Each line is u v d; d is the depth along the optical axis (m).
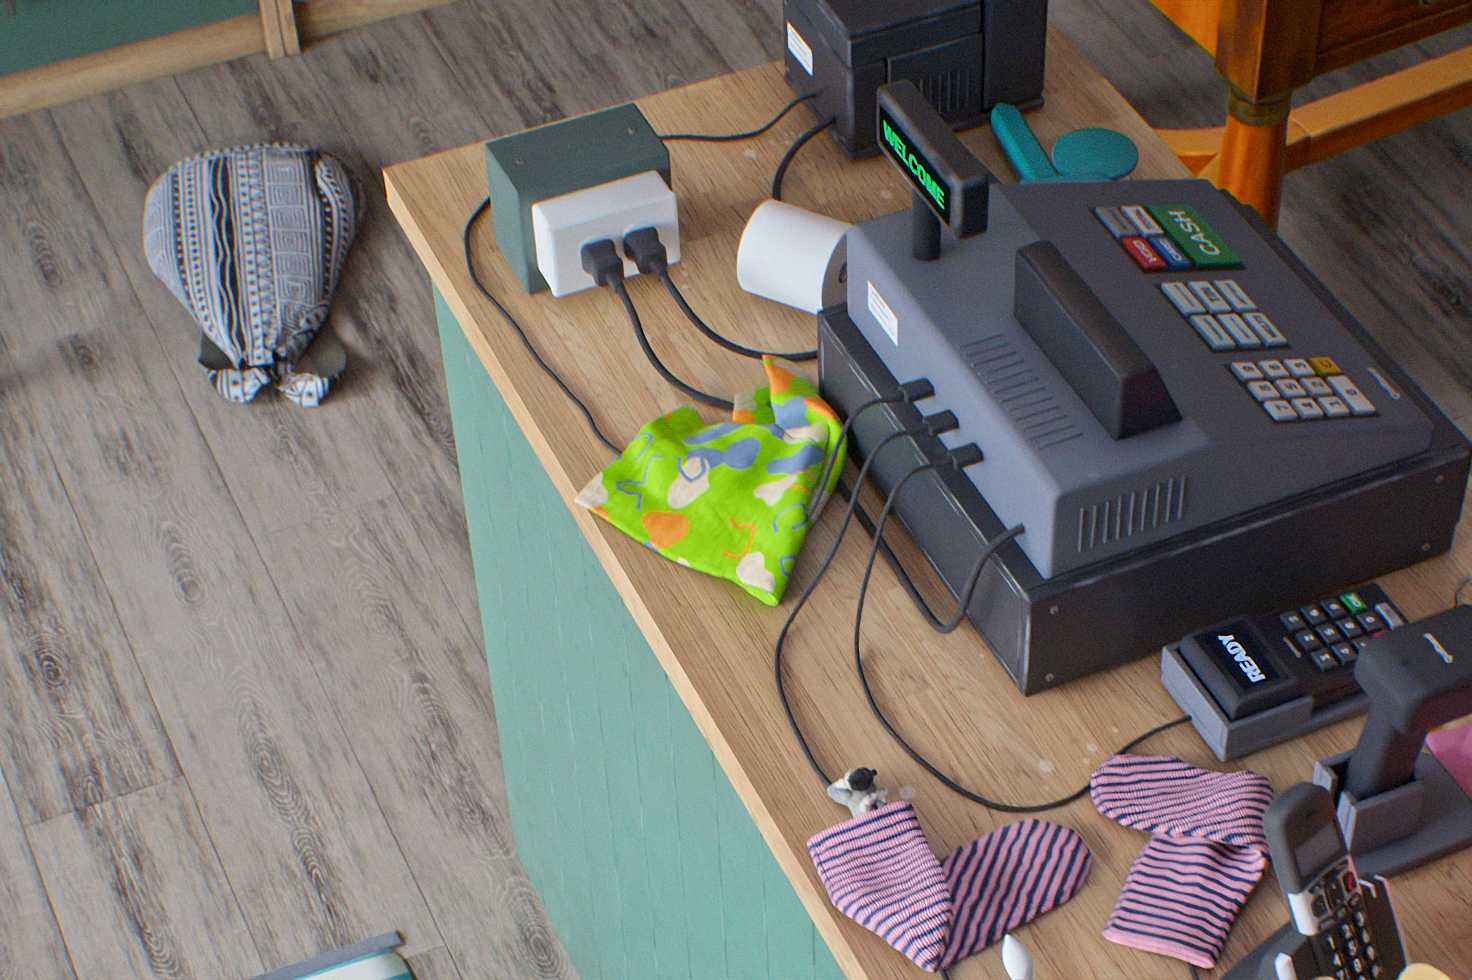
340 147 4.072
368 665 3.375
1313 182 3.980
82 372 3.746
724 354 2.312
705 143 2.506
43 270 3.893
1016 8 2.434
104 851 3.187
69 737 3.305
